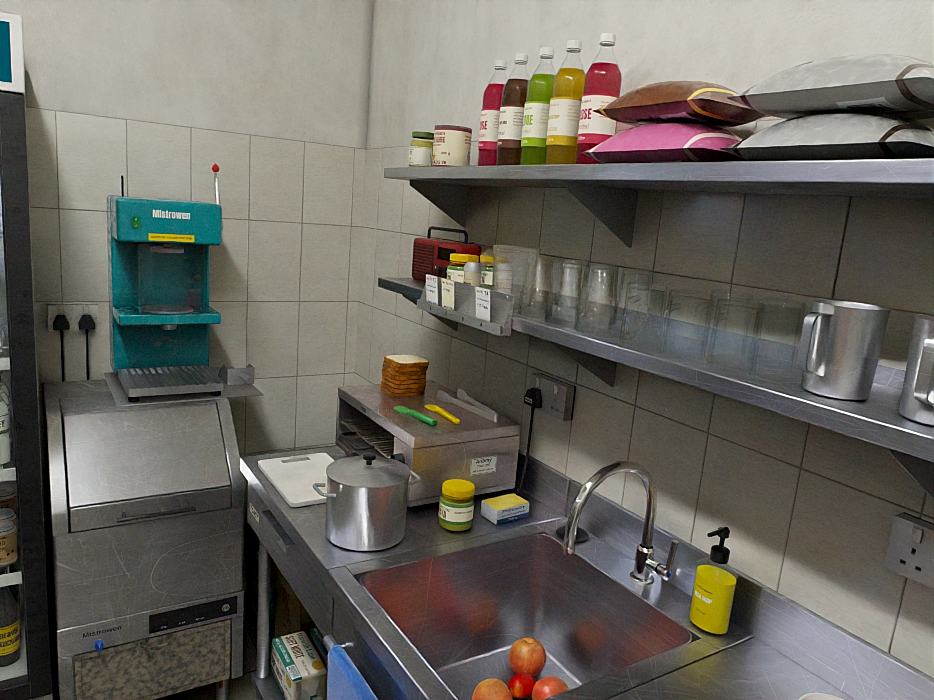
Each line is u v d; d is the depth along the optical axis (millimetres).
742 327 1300
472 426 1758
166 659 2038
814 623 1186
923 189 876
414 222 2375
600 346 1277
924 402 840
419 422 1755
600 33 1591
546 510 1772
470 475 1756
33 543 1787
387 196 2544
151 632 1989
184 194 2379
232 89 2393
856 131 900
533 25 1795
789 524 1236
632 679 1139
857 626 1137
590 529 1666
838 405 927
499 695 1381
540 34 1773
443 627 1538
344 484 1453
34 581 1807
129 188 2285
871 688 1107
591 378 1657
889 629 1094
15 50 1555
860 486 1125
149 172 2307
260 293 2591
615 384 1590
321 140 2596
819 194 1143
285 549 1614
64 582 1835
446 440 1693
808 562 1206
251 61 2406
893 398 997
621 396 1575
